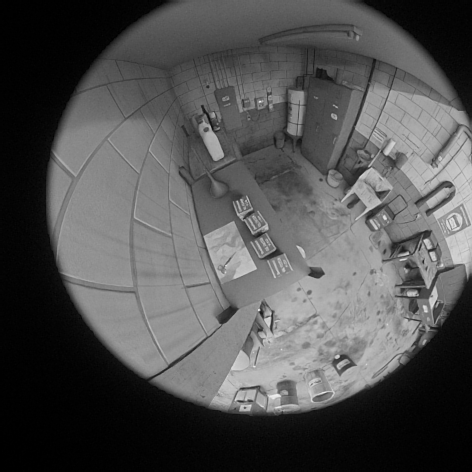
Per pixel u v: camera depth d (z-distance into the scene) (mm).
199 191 837
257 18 235
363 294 1394
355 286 1515
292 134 2904
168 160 643
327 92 1433
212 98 1767
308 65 1621
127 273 140
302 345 1082
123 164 243
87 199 90
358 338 903
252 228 569
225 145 1084
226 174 892
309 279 1734
